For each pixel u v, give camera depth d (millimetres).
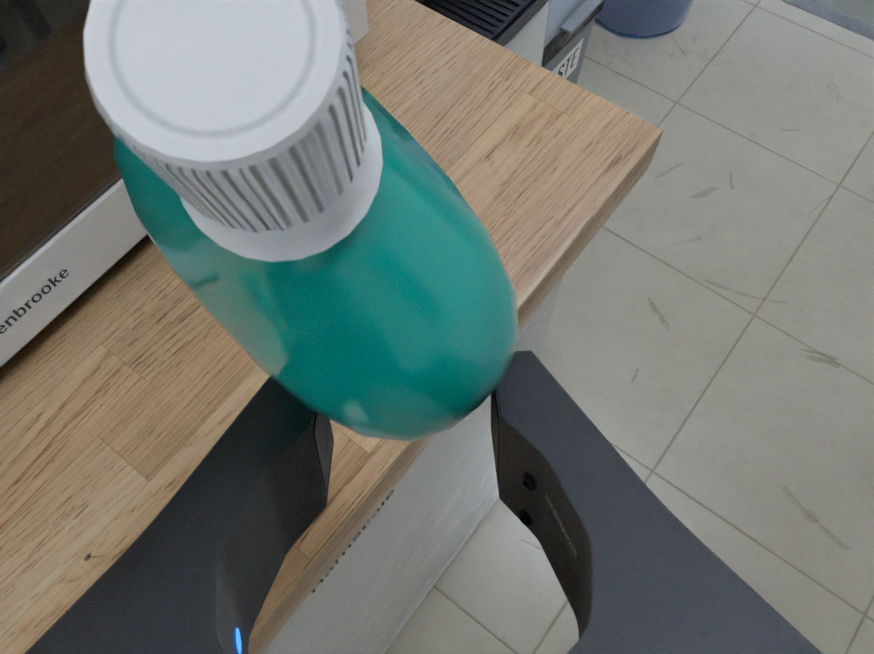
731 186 1558
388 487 401
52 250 377
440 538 891
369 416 124
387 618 908
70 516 372
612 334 1412
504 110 484
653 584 110
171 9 67
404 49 511
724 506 1261
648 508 121
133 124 66
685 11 1794
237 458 135
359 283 111
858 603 1185
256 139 66
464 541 1175
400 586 837
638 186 1565
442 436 547
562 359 1392
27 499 377
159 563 117
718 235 1505
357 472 378
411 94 492
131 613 111
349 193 91
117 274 436
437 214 117
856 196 1537
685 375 1370
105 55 67
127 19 67
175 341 415
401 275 113
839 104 1649
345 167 82
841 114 1636
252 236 91
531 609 1196
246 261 107
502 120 480
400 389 119
